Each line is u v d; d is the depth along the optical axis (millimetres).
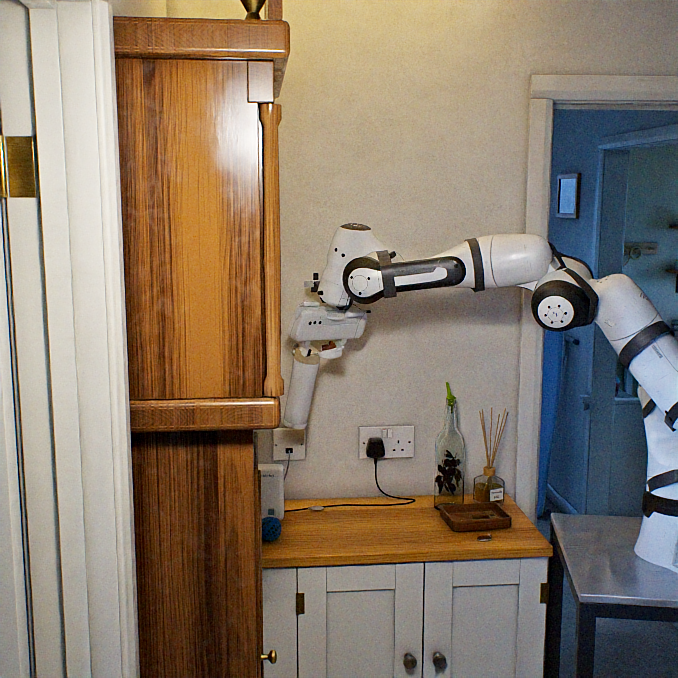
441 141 2083
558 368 4540
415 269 1699
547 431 4606
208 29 1118
